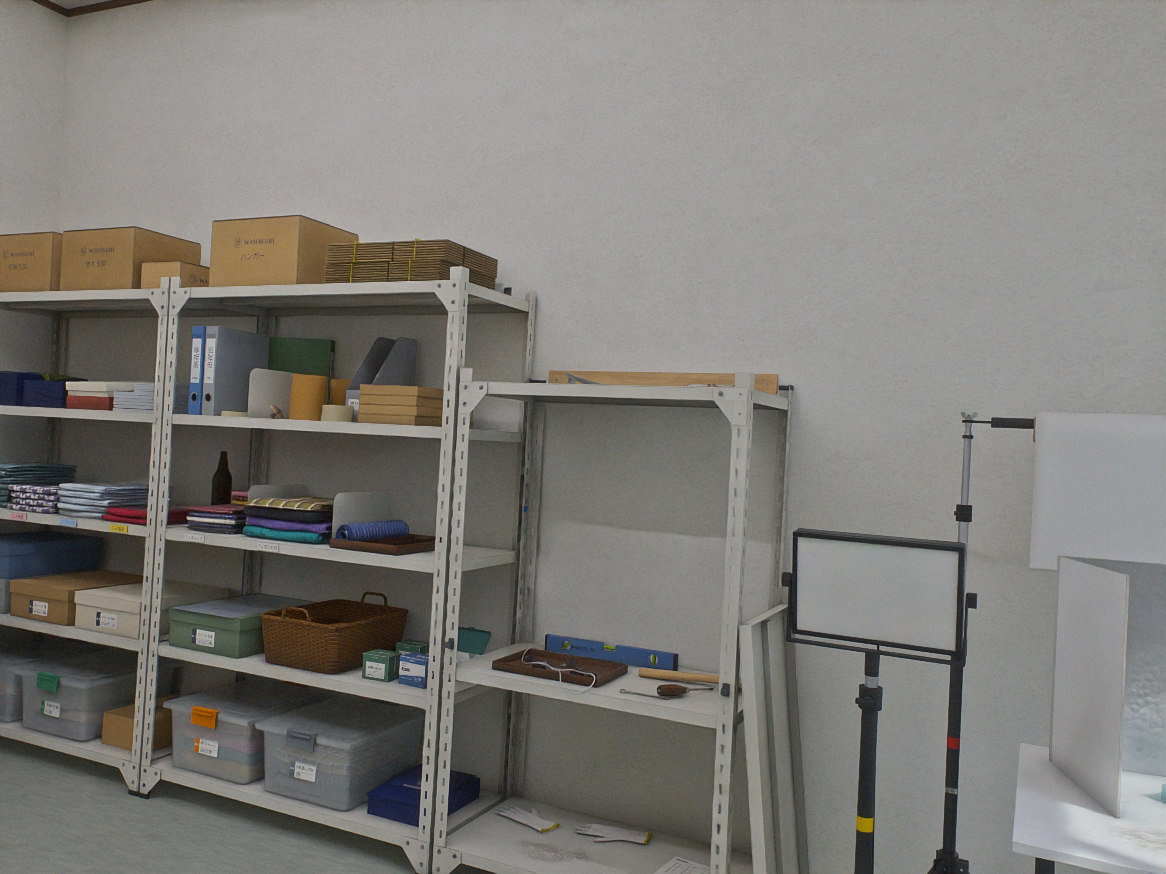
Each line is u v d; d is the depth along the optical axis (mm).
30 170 4143
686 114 2977
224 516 3212
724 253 2908
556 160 3174
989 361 2573
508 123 3260
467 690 2906
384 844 2987
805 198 2805
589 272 3107
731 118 2912
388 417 2905
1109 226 2461
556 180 3171
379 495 3258
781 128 2843
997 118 2585
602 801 3029
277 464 3667
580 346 3113
